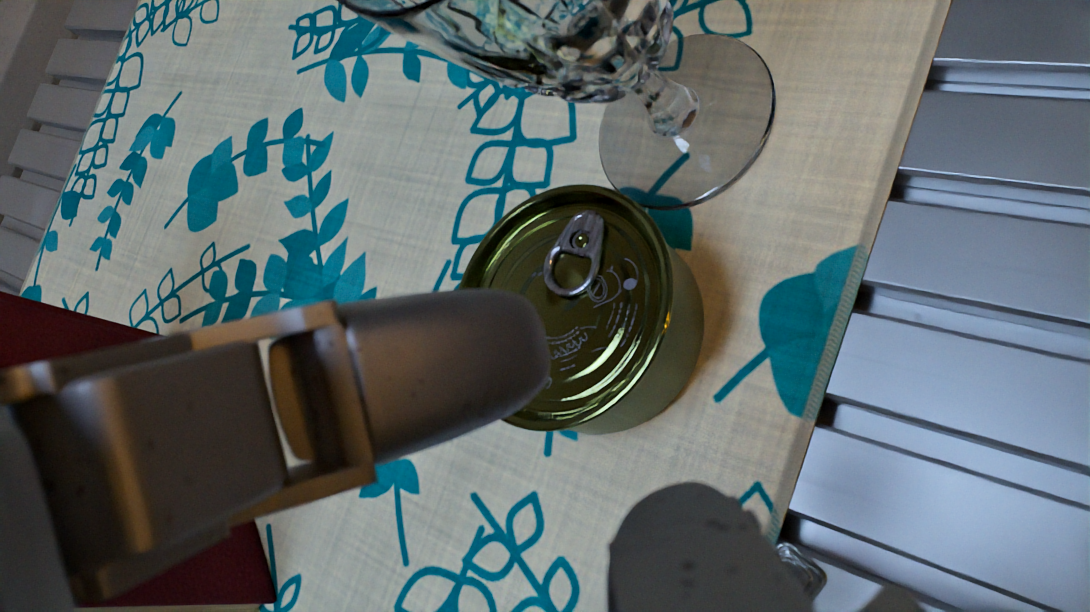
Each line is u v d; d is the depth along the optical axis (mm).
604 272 259
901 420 242
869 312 251
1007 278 231
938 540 224
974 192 251
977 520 220
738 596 63
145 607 305
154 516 87
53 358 342
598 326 255
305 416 124
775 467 251
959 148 248
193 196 462
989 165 242
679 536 78
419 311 119
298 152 421
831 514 240
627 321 251
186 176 472
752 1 299
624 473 278
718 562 70
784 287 264
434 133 370
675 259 266
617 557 76
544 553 286
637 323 249
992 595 224
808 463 247
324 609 333
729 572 68
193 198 462
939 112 253
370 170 387
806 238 265
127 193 502
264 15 472
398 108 388
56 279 522
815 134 272
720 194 285
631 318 250
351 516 338
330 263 385
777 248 269
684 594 65
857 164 262
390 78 397
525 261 277
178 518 90
